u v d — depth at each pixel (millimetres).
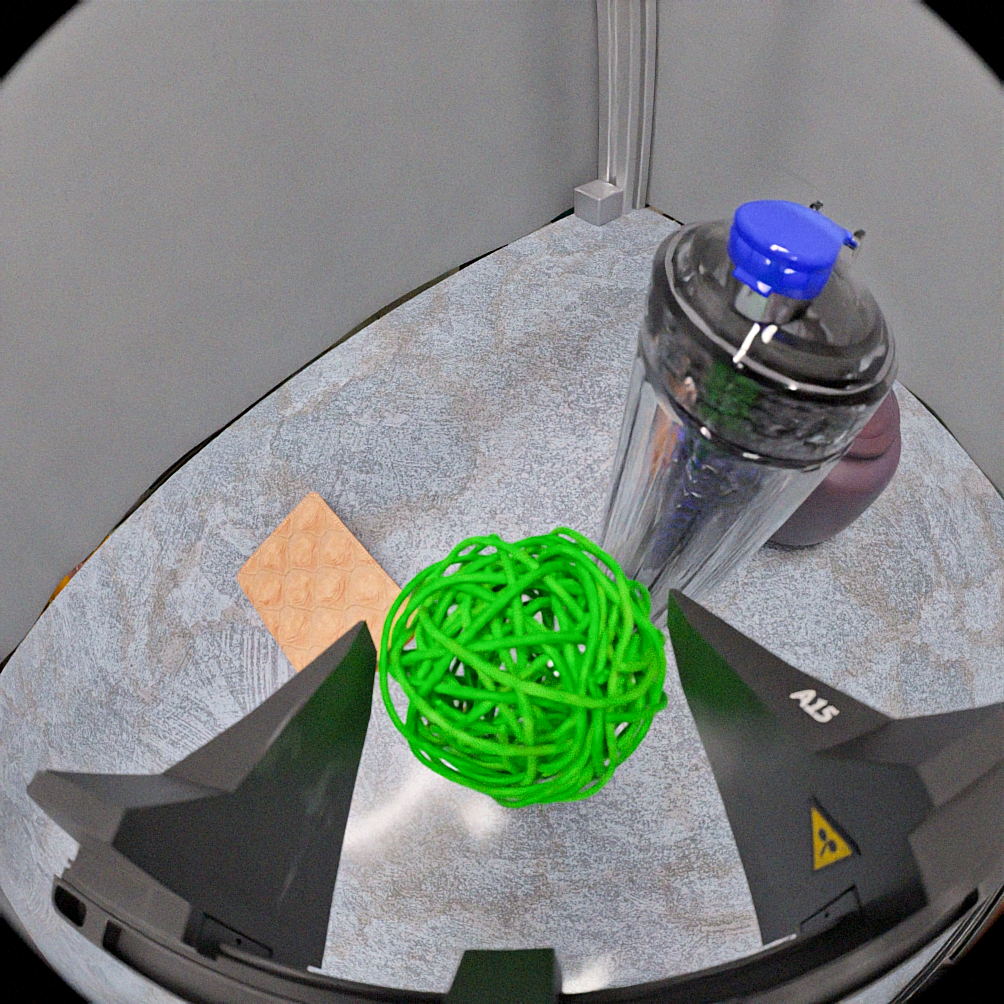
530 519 315
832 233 71
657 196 456
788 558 285
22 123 80
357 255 360
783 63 216
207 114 186
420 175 336
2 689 271
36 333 196
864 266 309
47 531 282
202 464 362
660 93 341
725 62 258
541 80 314
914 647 241
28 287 170
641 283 409
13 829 190
